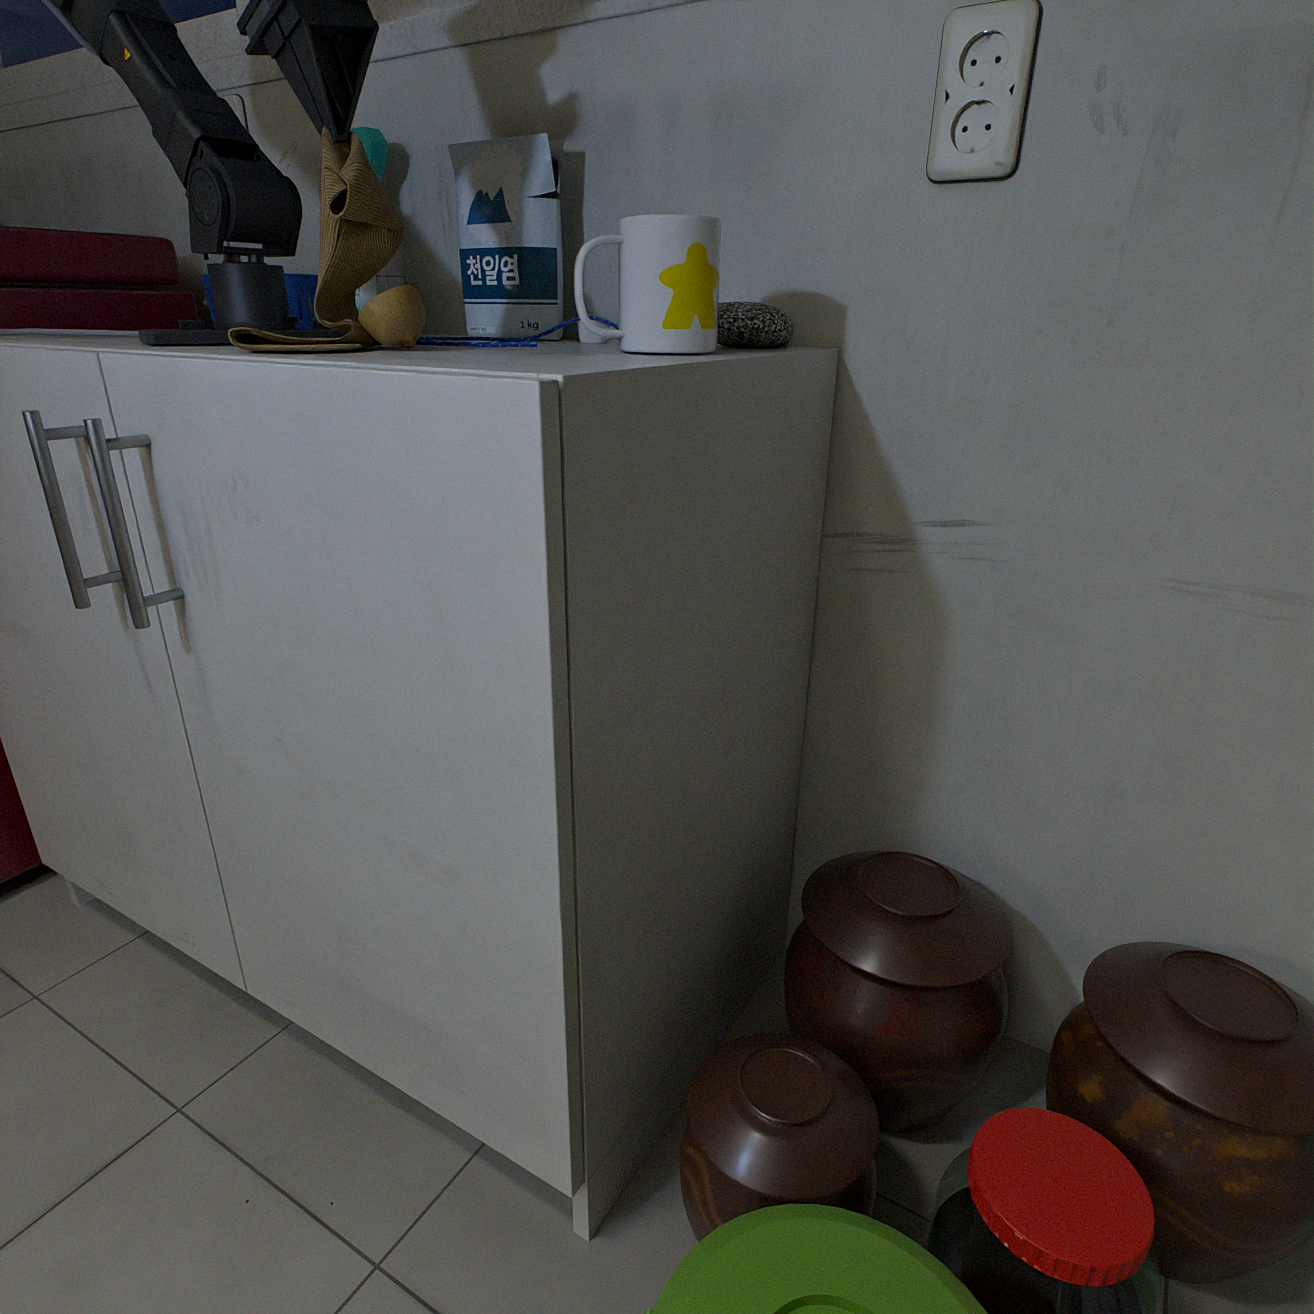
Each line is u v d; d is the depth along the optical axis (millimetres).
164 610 750
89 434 635
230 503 644
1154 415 713
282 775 738
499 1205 799
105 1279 736
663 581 623
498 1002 680
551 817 572
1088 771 841
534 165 859
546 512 489
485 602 536
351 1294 726
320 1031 869
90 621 832
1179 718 781
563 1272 744
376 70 1003
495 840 612
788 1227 551
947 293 765
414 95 987
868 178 767
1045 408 754
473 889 646
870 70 738
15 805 1175
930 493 831
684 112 833
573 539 515
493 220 886
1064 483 766
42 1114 884
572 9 853
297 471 590
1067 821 869
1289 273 639
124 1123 875
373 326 671
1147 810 823
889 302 793
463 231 914
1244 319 662
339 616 620
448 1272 743
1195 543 729
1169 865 830
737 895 915
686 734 715
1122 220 681
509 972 658
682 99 830
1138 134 658
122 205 1332
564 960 620
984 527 815
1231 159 635
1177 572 743
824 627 939
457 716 588
